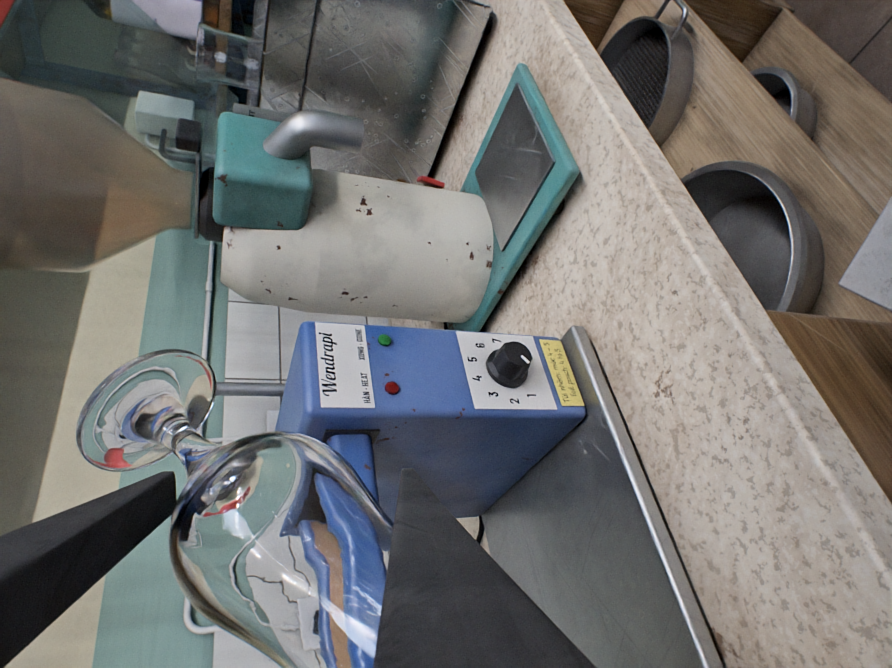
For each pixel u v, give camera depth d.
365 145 0.750
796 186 0.731
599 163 0.466
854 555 0.268
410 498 0.144
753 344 0.328
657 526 0.357
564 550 0.439
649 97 0.986
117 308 0.861
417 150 0.771
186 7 1.021
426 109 0.723
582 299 0.478
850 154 1.011
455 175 0.755
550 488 0.462
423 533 0.121
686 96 0.908
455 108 0.767
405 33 0.641
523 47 0.598
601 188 0.462
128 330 0.845
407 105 0.714
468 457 0.439
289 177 0.475
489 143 0.601
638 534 0.366
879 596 0.257
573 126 0.504
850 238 0.665
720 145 0.847
